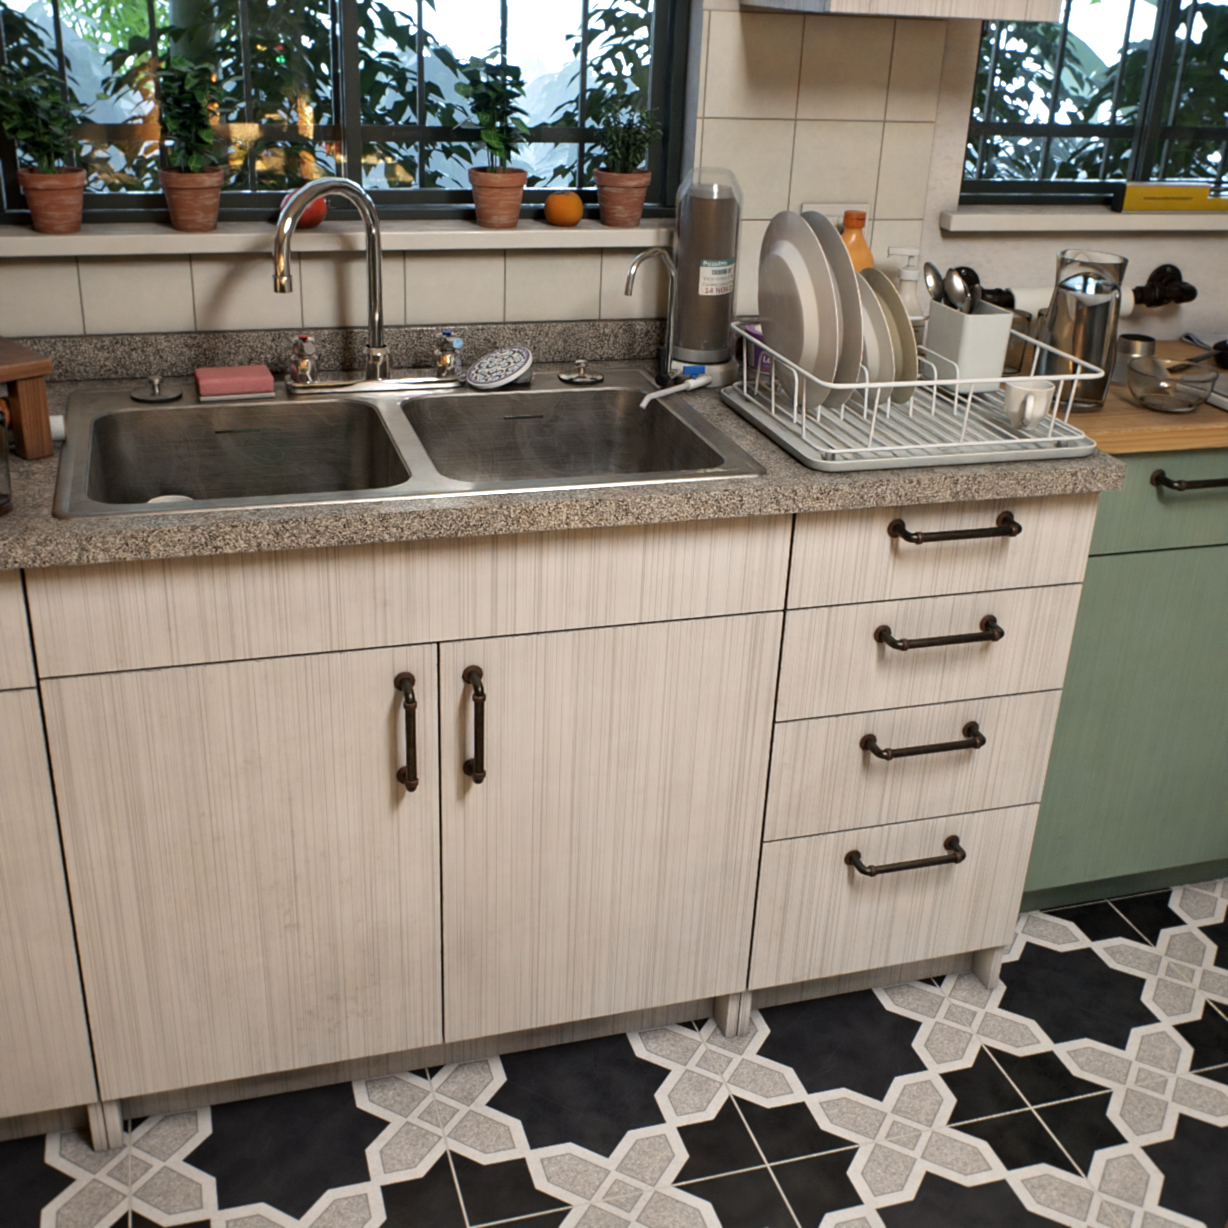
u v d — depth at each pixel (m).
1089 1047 2.153
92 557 1.493
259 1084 1.976
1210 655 2.248
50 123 1.845
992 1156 1.943
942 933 2.157
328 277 2.047
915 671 1.934
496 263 2.111
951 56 2.192
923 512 1.831
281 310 2.046
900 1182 1.895
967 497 1.794
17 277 1.922
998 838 2.110
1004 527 1.830
